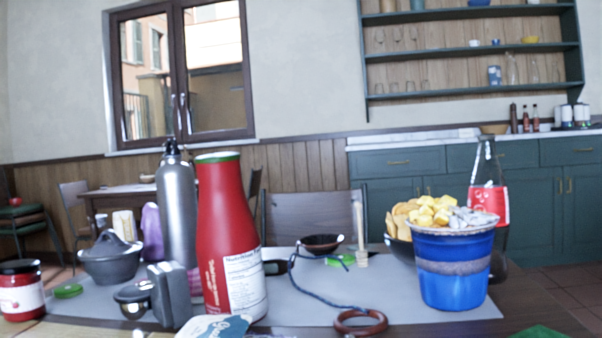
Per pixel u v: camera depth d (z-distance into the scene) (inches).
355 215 47.56
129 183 133.49
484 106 114.67
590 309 70.60
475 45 107.15
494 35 111.93
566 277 88.96
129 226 31.44
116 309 20.83
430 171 99.45
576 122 97.89
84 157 134.33
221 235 17.35
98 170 134.91
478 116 115.18
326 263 26.97
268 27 121.94
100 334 17.50
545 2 108.63
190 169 28.12
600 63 108.05
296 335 17.09
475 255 17.11
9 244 135.13
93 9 130.23
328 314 18.98
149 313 19.43
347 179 122.41
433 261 17.72
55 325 18.40
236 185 17.89
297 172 124.43
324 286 22.88
